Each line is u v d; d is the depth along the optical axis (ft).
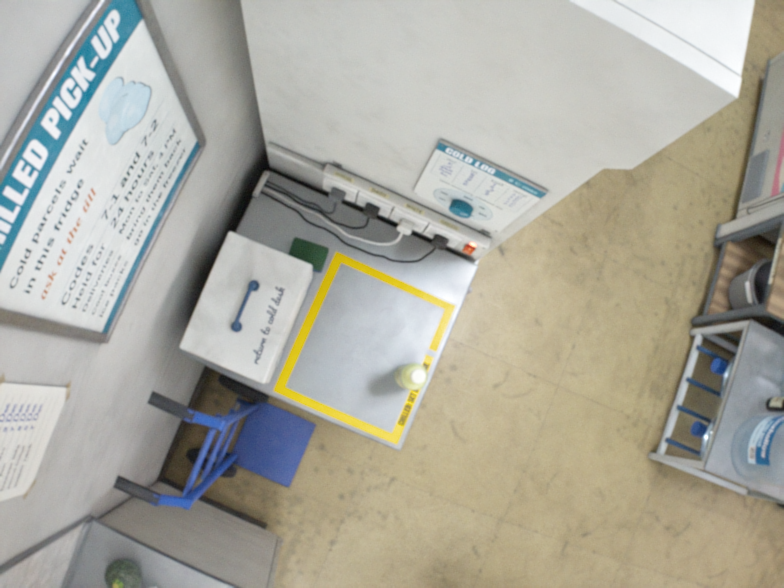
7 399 2.501
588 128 2.777
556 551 8.046
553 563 8.015
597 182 8.913
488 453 8.101
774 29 10.071
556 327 8.493
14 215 2.000
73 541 4.299
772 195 8.123
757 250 9.234
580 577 8.042
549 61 2.419
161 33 2.471
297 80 3.526
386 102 3.371
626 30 2.039
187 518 6.190
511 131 3.118
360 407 5.161
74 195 2.416
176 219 4.039
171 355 5.488
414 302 5.359
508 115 2.978
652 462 8.442
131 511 5.504
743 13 2.159
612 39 2.118
